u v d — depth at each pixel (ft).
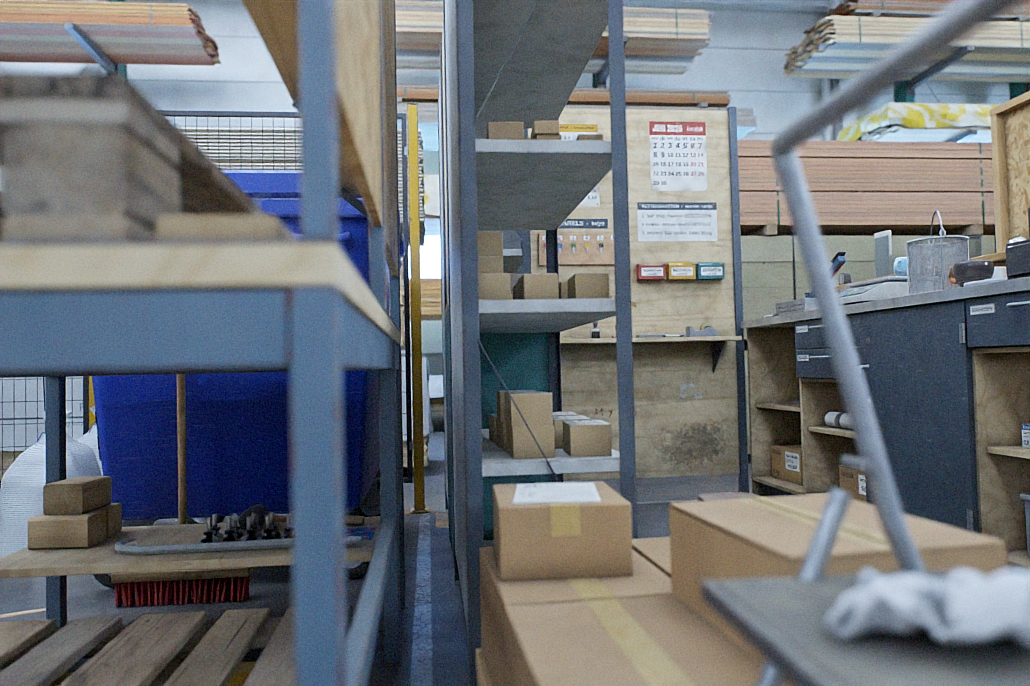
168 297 2.183
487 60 6.689
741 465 13.217
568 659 3.076
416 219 12.719
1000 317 7.313
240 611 5.908
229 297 2.202
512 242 10.945
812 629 1.967
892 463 9.069
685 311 13.252
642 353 13.144
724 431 13.250
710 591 2.371
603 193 13.171
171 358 2.178
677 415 13.171
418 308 12.670
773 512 3.633
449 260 8.483
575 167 5.931
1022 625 1.622
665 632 3.362
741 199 17.614
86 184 2.186
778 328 13.316
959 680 1.632
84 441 10.831
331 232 2.223
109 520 6.822
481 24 5.986
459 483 6.799
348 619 5.789
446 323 9.743
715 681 2.829
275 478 8.268
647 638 3.289
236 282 2.189
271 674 4.655
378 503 11.698
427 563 9.192
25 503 10.010
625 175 5.537
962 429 7.864
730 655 3.078
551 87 7.368
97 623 5.687
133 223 2.246
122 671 4.748
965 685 1.606
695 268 13.294
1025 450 7.331
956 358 7.935
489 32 6.132
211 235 2.218
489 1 5.613
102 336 2.160
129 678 4.636
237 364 2.197
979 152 18.289
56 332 2.147
